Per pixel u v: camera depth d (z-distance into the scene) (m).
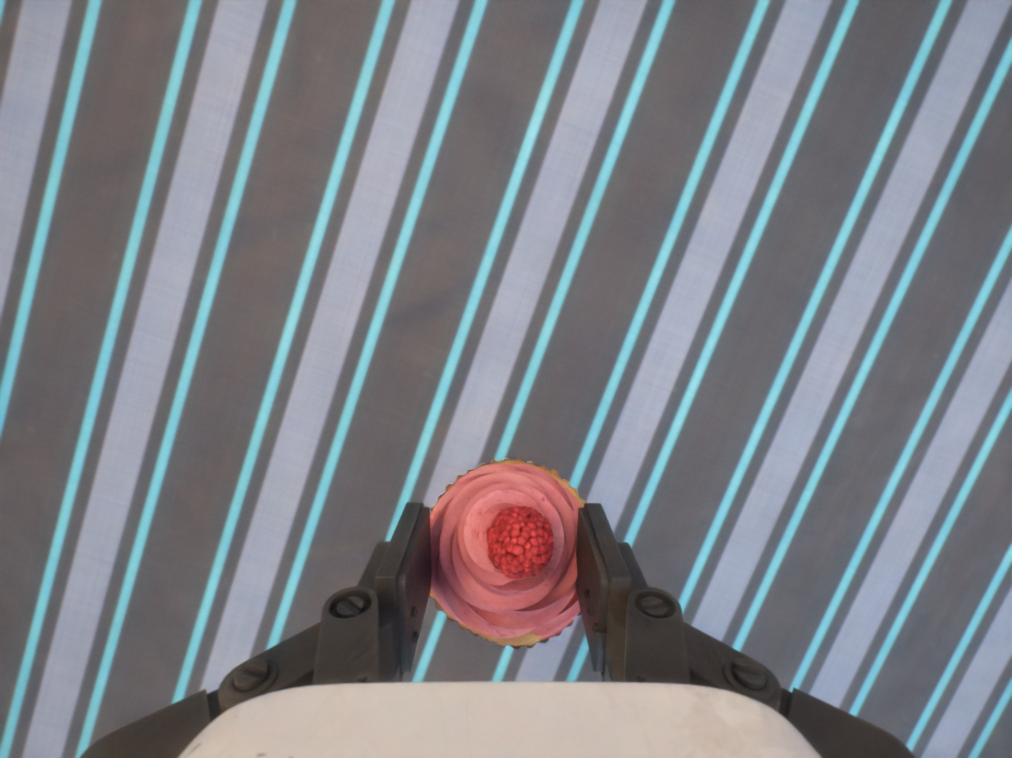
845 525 0.277
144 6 0.231
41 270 0.246
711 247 0.254
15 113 0.236
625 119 0.244
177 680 0.280
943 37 0.242
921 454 0.273
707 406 0.265
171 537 0.268
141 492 0.264
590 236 0.251
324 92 0.238
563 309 0.256
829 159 0.249
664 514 0.273
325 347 0.255
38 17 0.230
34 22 0.230
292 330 0.254
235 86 0.237
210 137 0.240
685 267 0.255
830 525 0.277
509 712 0.073
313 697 0.076
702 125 0.245
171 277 0.248
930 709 0.296
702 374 0.263
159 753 0.081
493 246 0.251
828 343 0.262
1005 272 0.260
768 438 0.269
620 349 0.260
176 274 0.248
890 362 0.265
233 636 0.277
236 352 0.255
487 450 0.266
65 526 0.265
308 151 0.242
